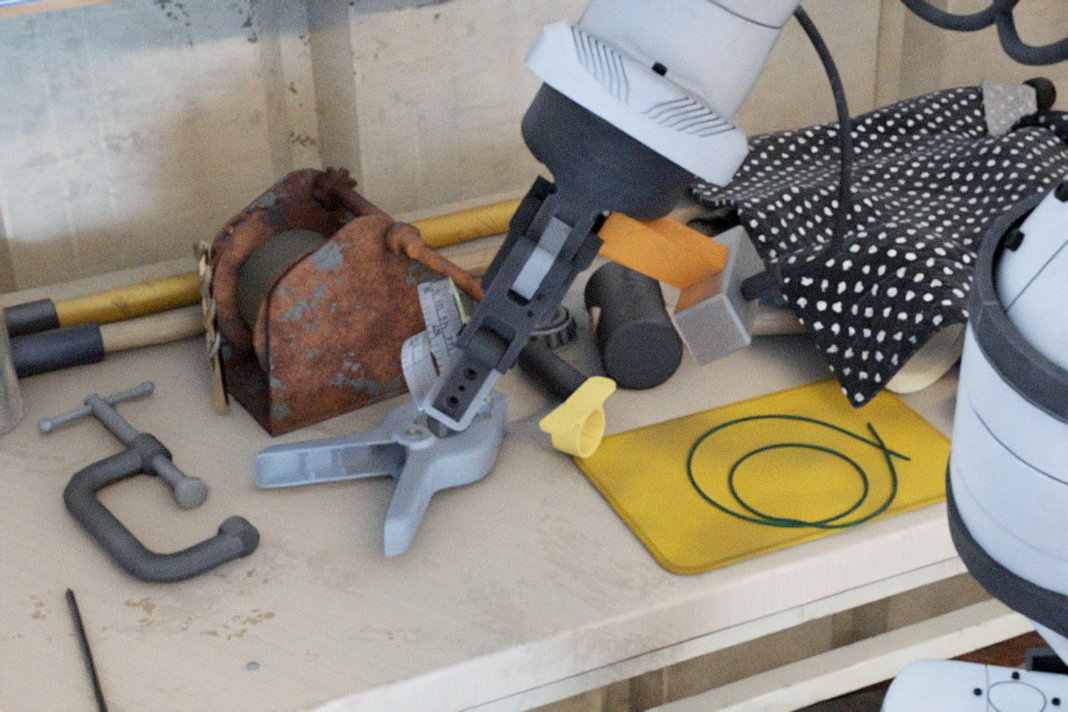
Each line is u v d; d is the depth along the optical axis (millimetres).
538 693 1045
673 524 1061
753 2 660
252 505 1098
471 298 1301
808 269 711
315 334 1150
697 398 1198
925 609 2085
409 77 1481
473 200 1494
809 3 1620
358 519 1082
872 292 1144
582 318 1303
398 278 1168
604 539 1056
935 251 1144
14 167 1376
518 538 1060
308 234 1194
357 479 1121
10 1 1001
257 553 1053
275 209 1189
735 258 734
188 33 1385
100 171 1409
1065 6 1749
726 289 699
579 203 697
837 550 1041
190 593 1020
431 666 957
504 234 1433
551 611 996
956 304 1108
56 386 1235
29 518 1092
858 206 1382
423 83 1494
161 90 1398
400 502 1035
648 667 1074
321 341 1155
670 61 667
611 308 1209
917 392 1197
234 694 941
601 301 1228
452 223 1395
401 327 1187
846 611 2074
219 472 1132
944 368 1207
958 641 1186
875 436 1136
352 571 1035
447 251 1408
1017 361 445
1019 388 449
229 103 1425
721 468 1113
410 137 1507
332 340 1160
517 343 697
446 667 956
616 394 1205
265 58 1428
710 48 665
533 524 1072
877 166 1460
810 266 711
